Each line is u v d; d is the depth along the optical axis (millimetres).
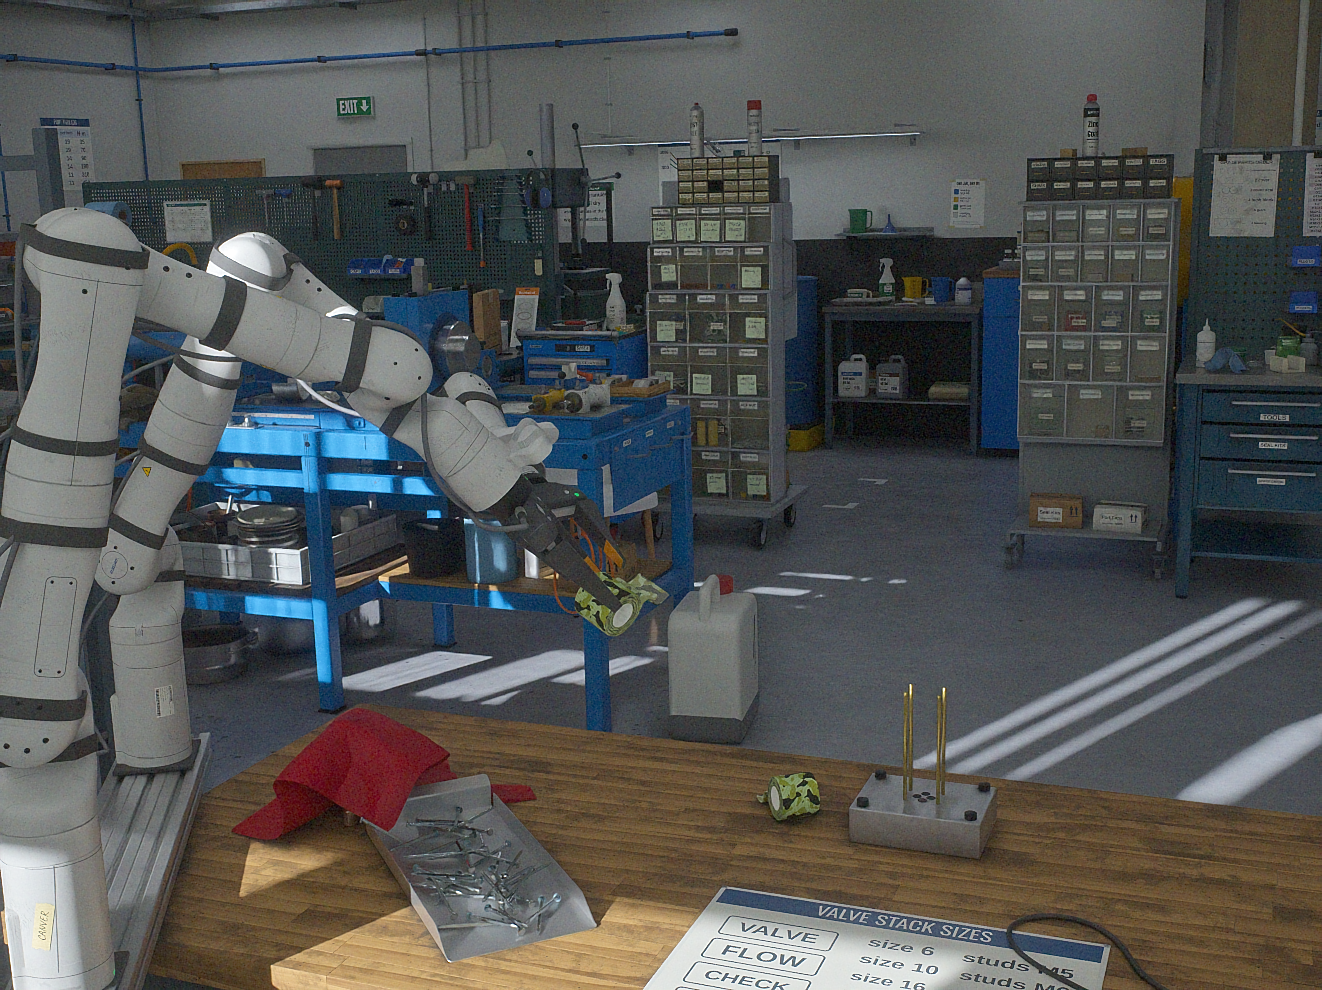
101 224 1308
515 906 1711
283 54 11102
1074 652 5356
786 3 9663
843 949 1594
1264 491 5795
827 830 1893
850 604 6039
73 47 10790
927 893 1719
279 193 7947
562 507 1830
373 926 1676
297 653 5586
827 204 9822
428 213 7630
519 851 1828
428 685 5184
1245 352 6019
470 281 7664
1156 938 1604
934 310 9100
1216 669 5132
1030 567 6537
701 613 4501
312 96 11082
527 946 1622
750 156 6843
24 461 1336
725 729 4539
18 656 1359
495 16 10422
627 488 4618
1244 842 1828
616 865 1811
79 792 1432
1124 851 1812
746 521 7574
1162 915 1653
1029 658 5302
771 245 6789
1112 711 4757
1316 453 5700
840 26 9565
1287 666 5144
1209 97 9863
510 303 7609
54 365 1319
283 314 1443
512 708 4931
